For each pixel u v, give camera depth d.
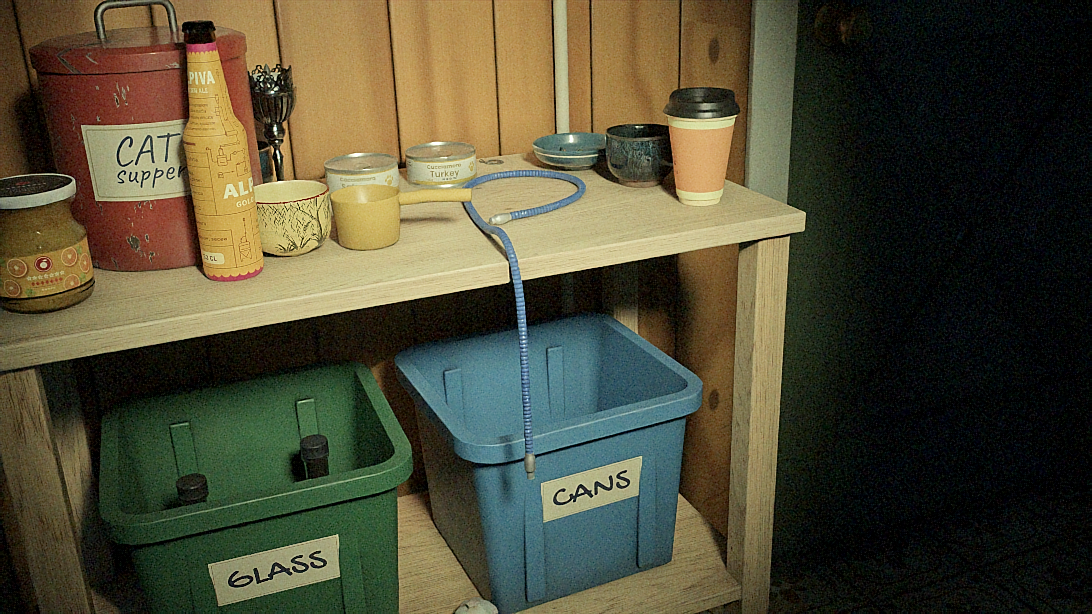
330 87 1.275
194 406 1.247
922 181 1.721
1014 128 1.764
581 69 1.398
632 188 1.201
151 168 0.943
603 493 1.206
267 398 1.277
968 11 1.626
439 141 1.352
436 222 1.099
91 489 1.257
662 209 1.118
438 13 1.297
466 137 1.365
